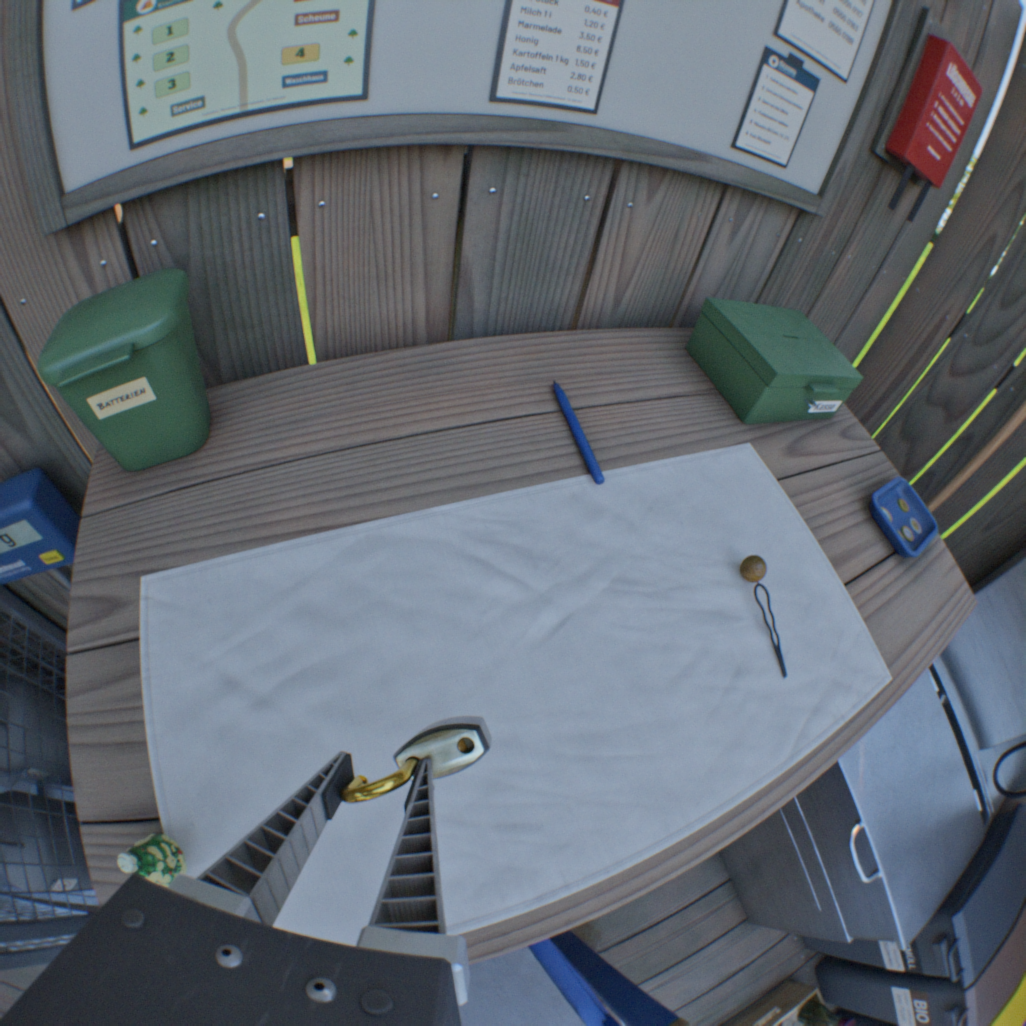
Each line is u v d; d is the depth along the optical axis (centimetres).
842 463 51.5
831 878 59.1
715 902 87.9
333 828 23.8
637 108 33.7
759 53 27.8
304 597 32.2
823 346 51.9
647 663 33.3
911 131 33.6
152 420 31.6
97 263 27.4
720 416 51.4
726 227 51.9
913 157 37.2
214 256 34.2
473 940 21.0
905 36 21.5
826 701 33.0
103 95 14.5
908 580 42.4
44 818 44.8
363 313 47.5
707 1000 69.9
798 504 45.5
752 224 52.2
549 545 37.9
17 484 33.6
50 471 41.3
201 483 36.4
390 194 36.9
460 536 37.1
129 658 26.5
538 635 33.5
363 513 37.0
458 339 55.7
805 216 52.3
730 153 40.1
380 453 40.7
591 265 53.0
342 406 43.3
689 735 30.5
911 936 38.3
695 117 35.4
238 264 36.2
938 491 79.4
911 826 51.8
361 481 38.7
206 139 23.5
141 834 19.8
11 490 33.0
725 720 31.4
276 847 11.5
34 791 64.2
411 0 19.7
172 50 14.9
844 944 63.3
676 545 39.8
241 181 29.4
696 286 60.2
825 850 61.6
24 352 28.7
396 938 7.8
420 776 16.1
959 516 74.6
